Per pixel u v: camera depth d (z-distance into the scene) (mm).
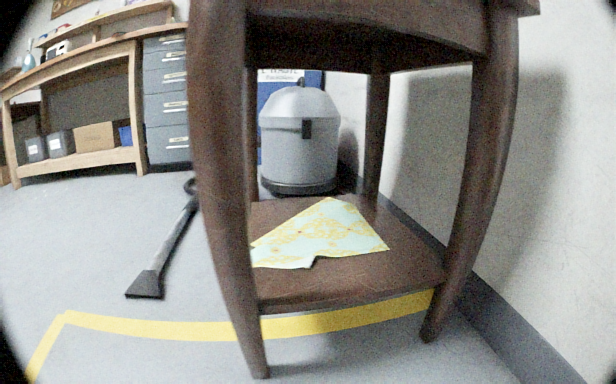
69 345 241
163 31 989
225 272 216
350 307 465
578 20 140
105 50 933
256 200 560
